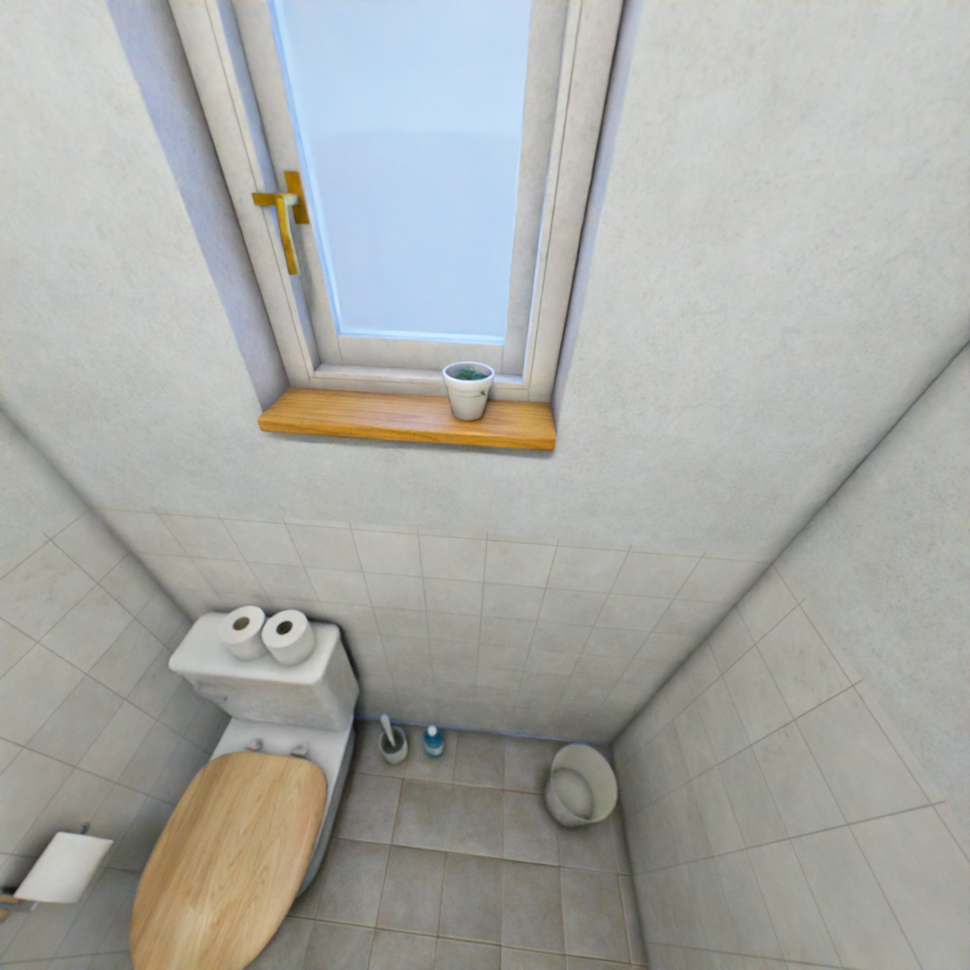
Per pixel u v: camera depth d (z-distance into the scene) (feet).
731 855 2.680
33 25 1.199
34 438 2.376
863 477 1.938
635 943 3.836
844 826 1.898
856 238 1.362
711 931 2.829
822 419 1.823
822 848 2.005
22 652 2.435
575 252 1.733
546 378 2.142
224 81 1.468
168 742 3.665
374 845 4.355
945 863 1.490
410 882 4.134
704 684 3.150
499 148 1.671
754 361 1.675
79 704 2.812
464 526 2.551
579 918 3.958
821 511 2.167
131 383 2.043
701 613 2.963
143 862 3.483
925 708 1.595
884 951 1.679
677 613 2.992
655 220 1.380
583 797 4.717
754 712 2.565
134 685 3.253
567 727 4.879
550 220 1.663
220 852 3.177
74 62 1.245
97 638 2.907
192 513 2.720
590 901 4.052
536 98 1.514
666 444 1.992
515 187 1.754
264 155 1.660
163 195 1.466
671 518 2.334
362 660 4.101
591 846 4.385
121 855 3.253
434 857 4.289
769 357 1.658
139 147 1.376
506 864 4.257
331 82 1.583
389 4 1.432
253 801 3.437
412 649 3.821
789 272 1.447
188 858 3.146
